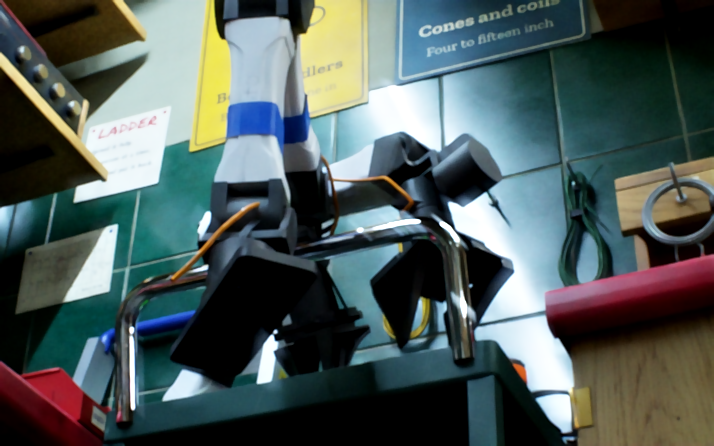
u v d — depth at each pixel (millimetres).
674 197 1616
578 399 1150
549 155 2060
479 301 1381
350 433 1246
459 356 1163
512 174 2069
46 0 2501
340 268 2100
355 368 1210
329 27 2442
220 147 2378
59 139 2270
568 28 2196
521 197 2036
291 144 1442
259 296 1092
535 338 1878
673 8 2085
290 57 1317
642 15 2117
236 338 1150
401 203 1437
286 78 1406
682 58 2063
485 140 2132
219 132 2398
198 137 2413
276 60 1269
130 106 2553
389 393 1181
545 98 2132
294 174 1473
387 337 1985
